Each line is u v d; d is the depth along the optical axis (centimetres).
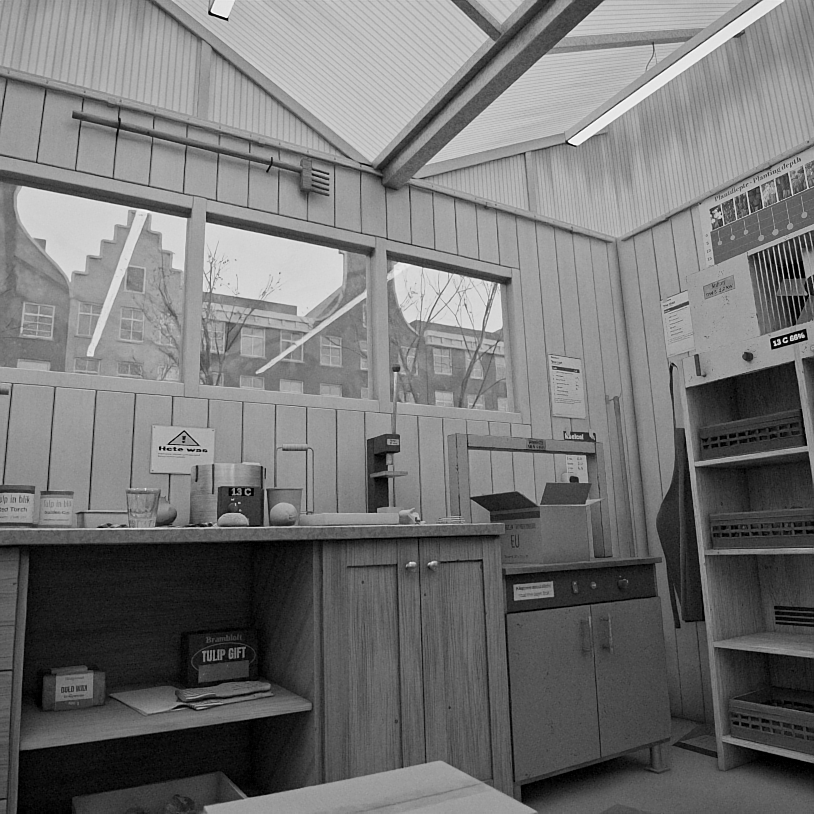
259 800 77.6
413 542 187.8
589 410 316.7
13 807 129.8
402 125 260.1
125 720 151.6
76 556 192.4
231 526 162.9
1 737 129.8
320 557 174.8
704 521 244.1
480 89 219.9
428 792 79.0
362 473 248.3
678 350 312.2
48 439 196.4
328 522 177.1
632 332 337.9
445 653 187.0
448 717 183.4
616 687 221.9
